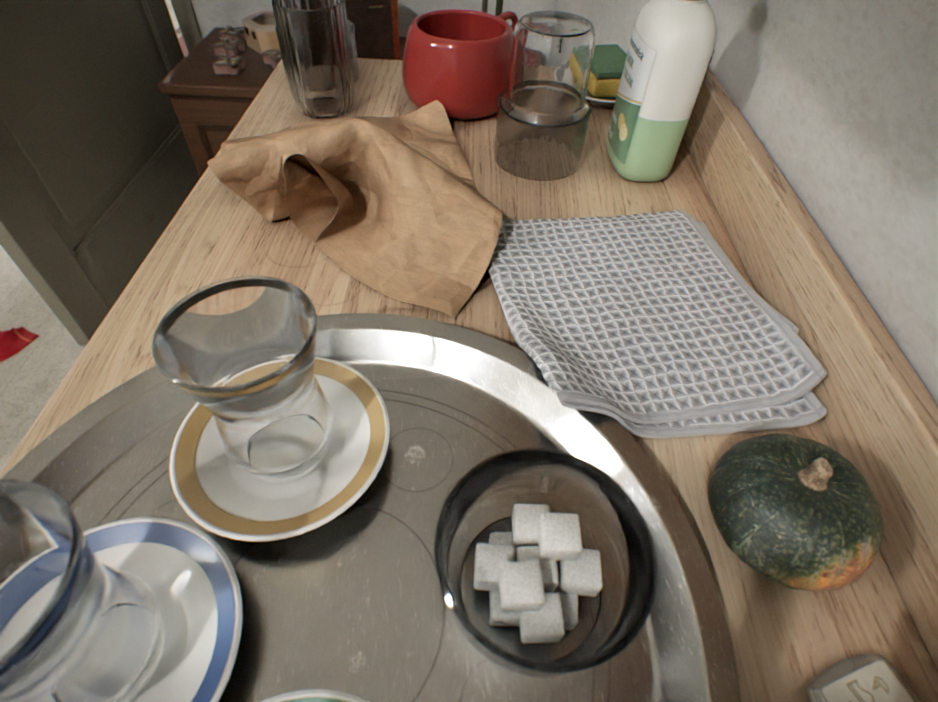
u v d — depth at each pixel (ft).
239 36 5.179
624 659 0.745
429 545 0.841
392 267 1.263
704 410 1.022
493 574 0.715
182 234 1.346
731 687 0.677
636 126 1.463
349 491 0.834
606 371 1.054
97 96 4.592
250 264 1.279
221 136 4.974
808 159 1.188
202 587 0.745
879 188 0.976
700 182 1.600
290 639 0.746
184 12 5.584
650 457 0.967
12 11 3.715
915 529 0.796
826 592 0.820
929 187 0.869
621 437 0.920
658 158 1.511
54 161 4.156
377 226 1.355
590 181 1.581
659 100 1.389
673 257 1.309
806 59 1.213
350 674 0.721
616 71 1.794
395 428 0.982
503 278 1.223
